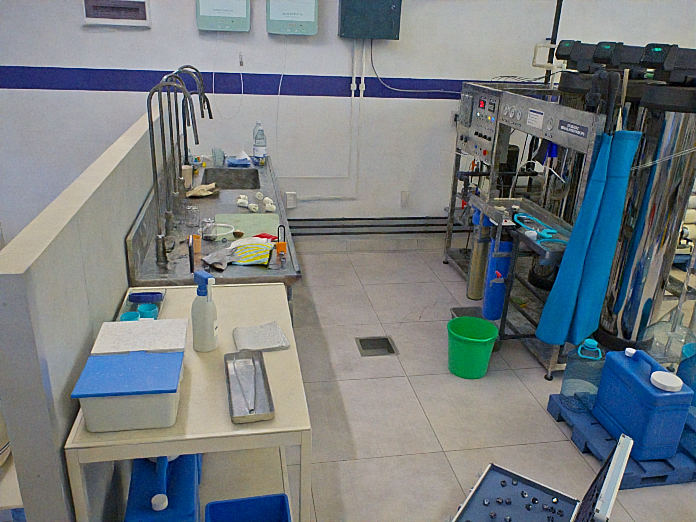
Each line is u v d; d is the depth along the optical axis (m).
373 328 3.565
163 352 1.506
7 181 4.097
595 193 2.665
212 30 3.970
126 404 1.336
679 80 2.752
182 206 2.885
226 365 1.640
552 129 2.968
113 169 1.926
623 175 2.702
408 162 4.567
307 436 1.405
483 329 3.180
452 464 2.461
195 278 1.664
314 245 4.687
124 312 1.927
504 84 4.165
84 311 1.535
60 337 1.329
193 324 1.688
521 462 2.491
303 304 3.836
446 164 4.629
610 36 4.478
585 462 2.508
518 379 3.098
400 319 3.692
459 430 2.676
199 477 2.152
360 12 3.950
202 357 1.686
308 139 4.362
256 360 1.679
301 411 1.467
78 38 3.845
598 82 2.694
